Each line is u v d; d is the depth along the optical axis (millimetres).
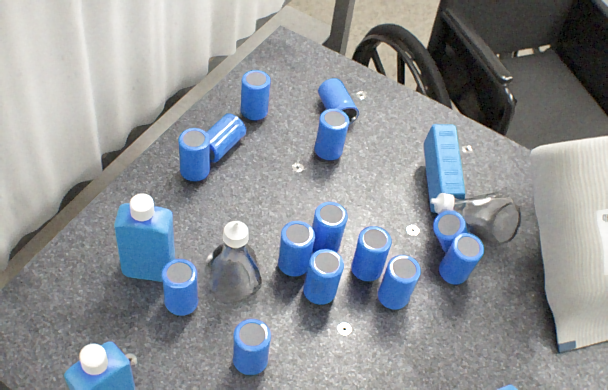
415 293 1209
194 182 1309
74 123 1375
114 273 1183
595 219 1103
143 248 1109
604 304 1126
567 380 1130
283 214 1284
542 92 2114
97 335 1114
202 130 1262
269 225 1267
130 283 1175
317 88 1479
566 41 2183
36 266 1177
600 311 1144
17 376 1058
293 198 1306
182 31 1560
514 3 2026
